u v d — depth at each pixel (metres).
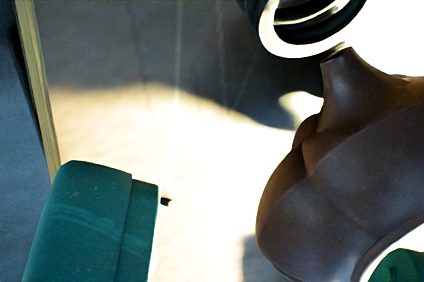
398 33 0.270
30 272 0.068
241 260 0.375
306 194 0.226
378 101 0.218
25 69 1.279
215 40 0.235
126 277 0.069
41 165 1.684
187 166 0.287
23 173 1.682
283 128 0.292
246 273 0.390
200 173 0.294
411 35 0.275
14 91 1.465
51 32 0.206
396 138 0.213
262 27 0.145
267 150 0.300
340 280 0.246
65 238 0.070
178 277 0.362
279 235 0.237
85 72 0.224
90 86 0.230
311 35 0.158
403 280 0.084
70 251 0.068
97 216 0.072
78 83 0.227
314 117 0.261
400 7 0.259
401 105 0.215
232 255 0.366
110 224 0.072
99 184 0.076
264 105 0.274
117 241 0.071
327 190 0.222
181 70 0.240
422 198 0.218
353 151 0.216
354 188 0.217
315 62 0.265
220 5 0.223
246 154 0.296
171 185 0.293
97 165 0.079
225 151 0.289
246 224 0.345
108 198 0.074
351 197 0.219
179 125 0.264
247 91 0.263
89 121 0.243
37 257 0.068
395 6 0.257
